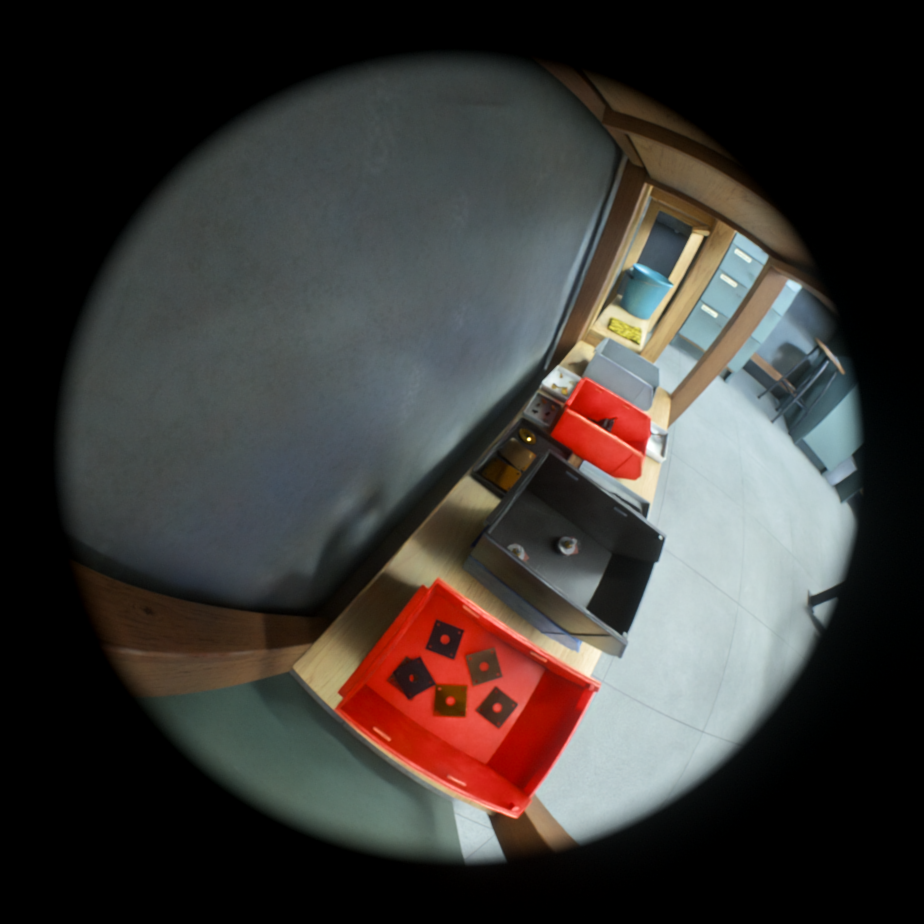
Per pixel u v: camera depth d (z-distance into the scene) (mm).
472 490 475
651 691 421
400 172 139
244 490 194
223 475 169
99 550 87
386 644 177
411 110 103
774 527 694
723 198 205
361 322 206
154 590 139
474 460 728
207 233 80
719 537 657
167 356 98
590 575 309
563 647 340
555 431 531
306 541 317
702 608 531
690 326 1202
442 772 133
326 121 79
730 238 412
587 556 323
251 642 193
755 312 405
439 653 247
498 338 467
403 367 291
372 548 543
